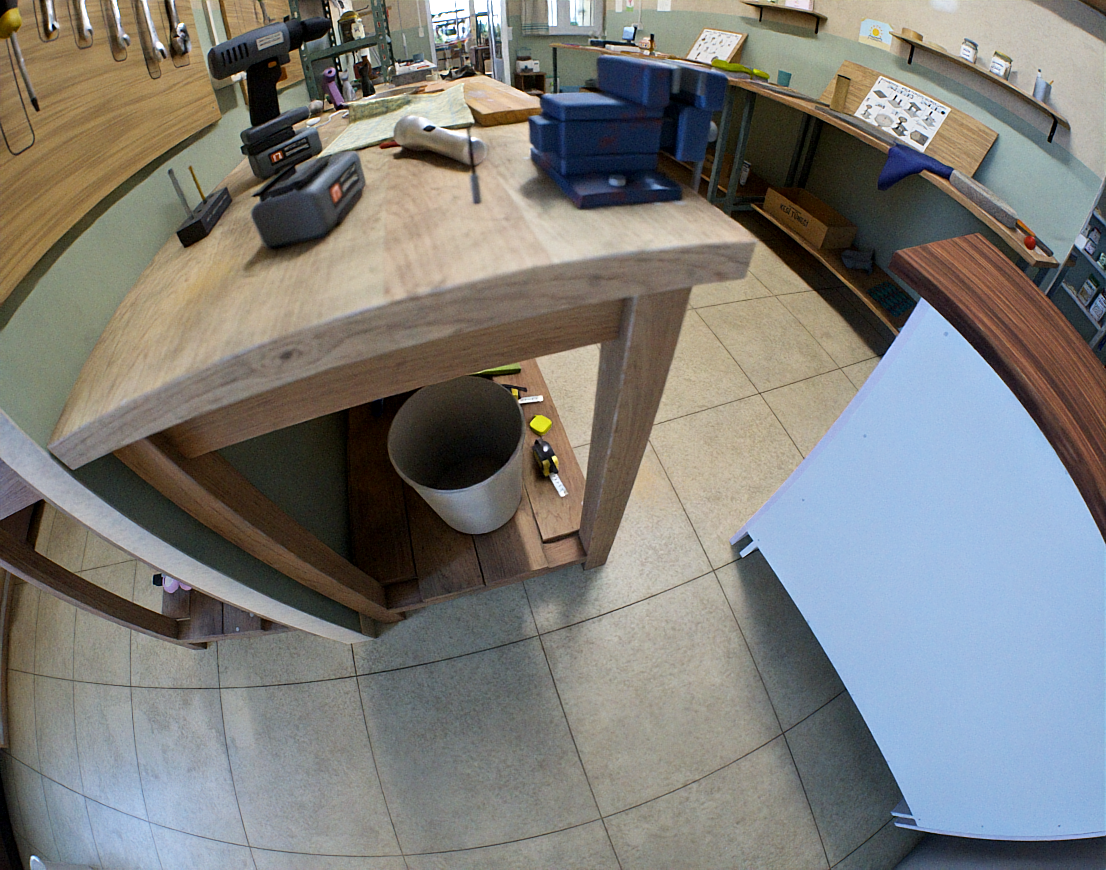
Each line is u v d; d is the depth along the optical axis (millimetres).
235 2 415
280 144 438
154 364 216
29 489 225
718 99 256
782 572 829
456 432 934
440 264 250
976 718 308
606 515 708
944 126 823
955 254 383
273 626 769
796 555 766
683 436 1219
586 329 366
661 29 2279
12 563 267
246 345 216
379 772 684
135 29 172
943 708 388
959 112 734
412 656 864
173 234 395
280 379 242
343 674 825
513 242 263
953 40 542
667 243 261
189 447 308
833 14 1007
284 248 292
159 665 750
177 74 316
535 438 1049
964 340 315
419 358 333
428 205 312
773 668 803
